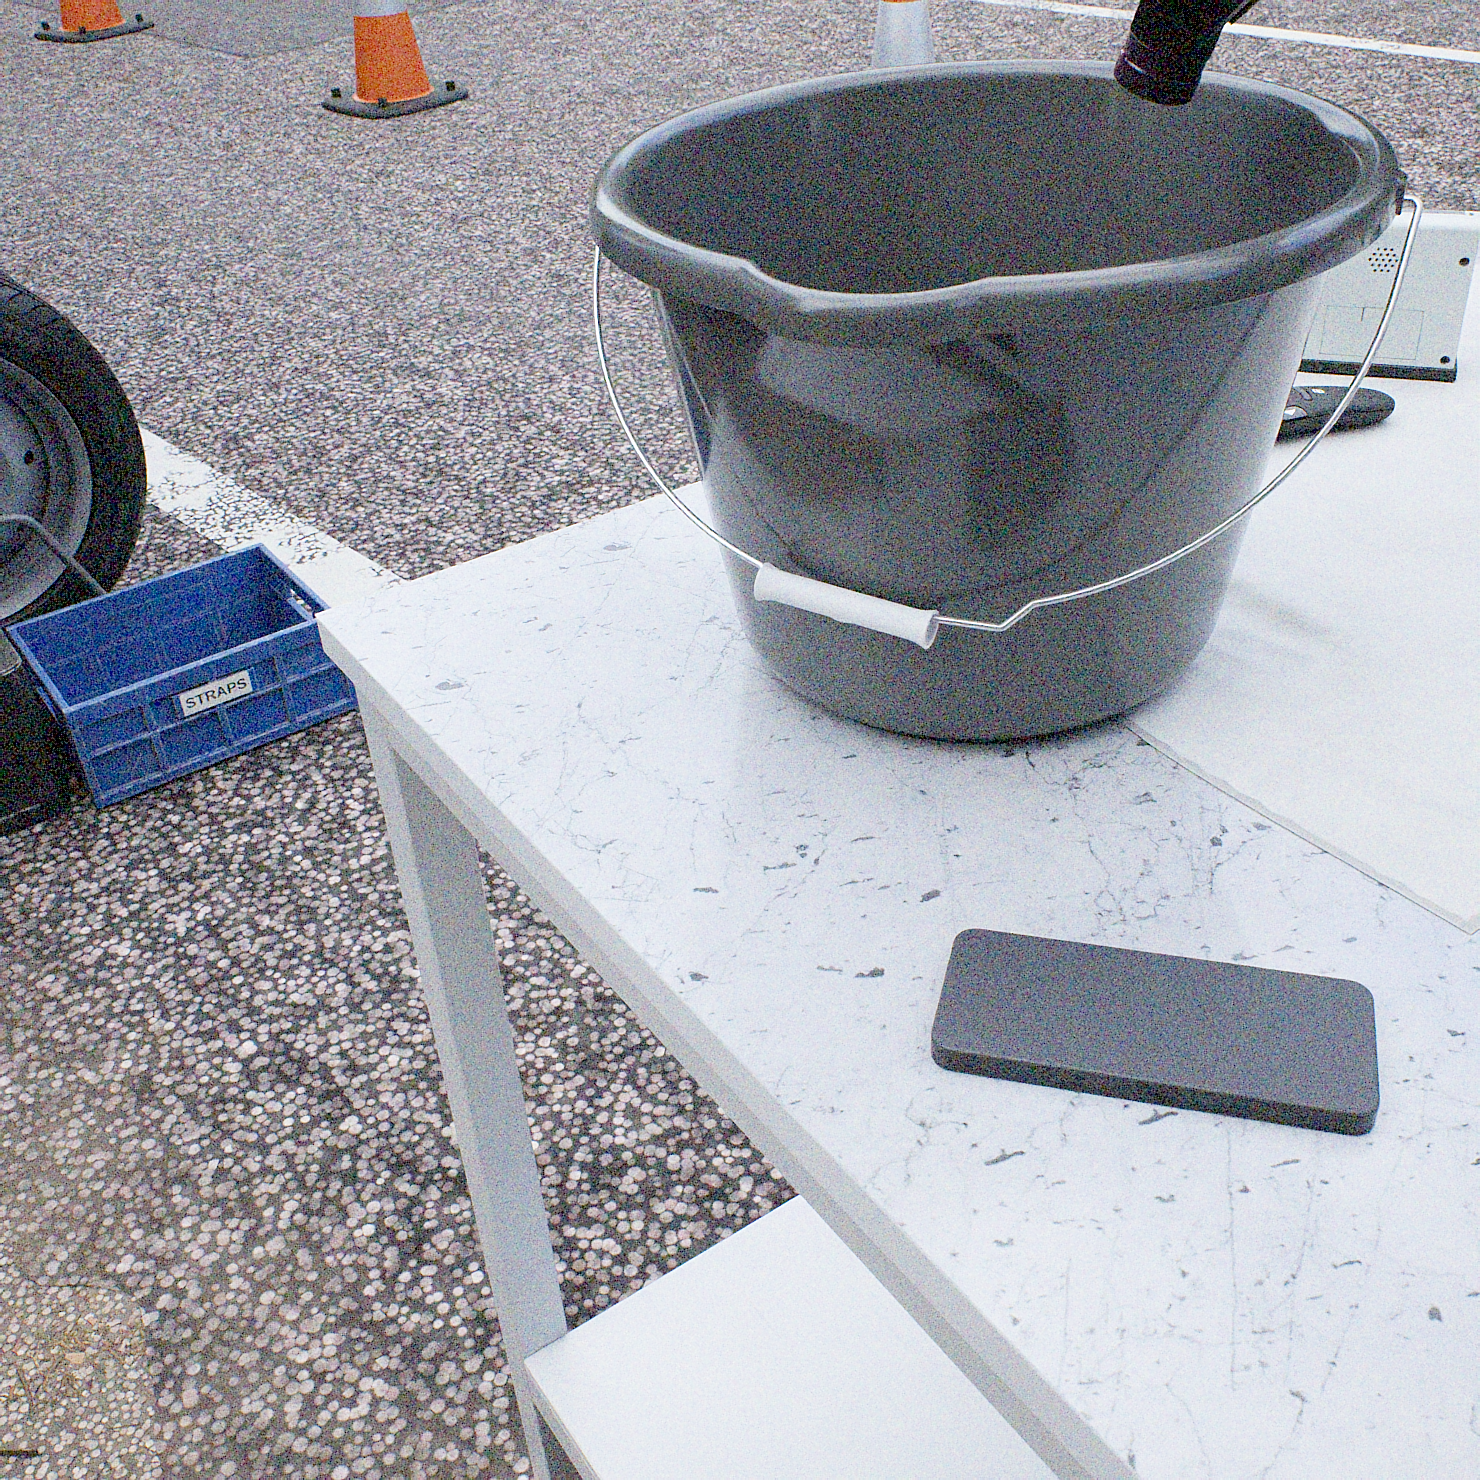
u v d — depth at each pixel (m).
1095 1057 0.574
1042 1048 0.579
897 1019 0.612
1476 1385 0.474
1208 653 0.810
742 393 0.662
